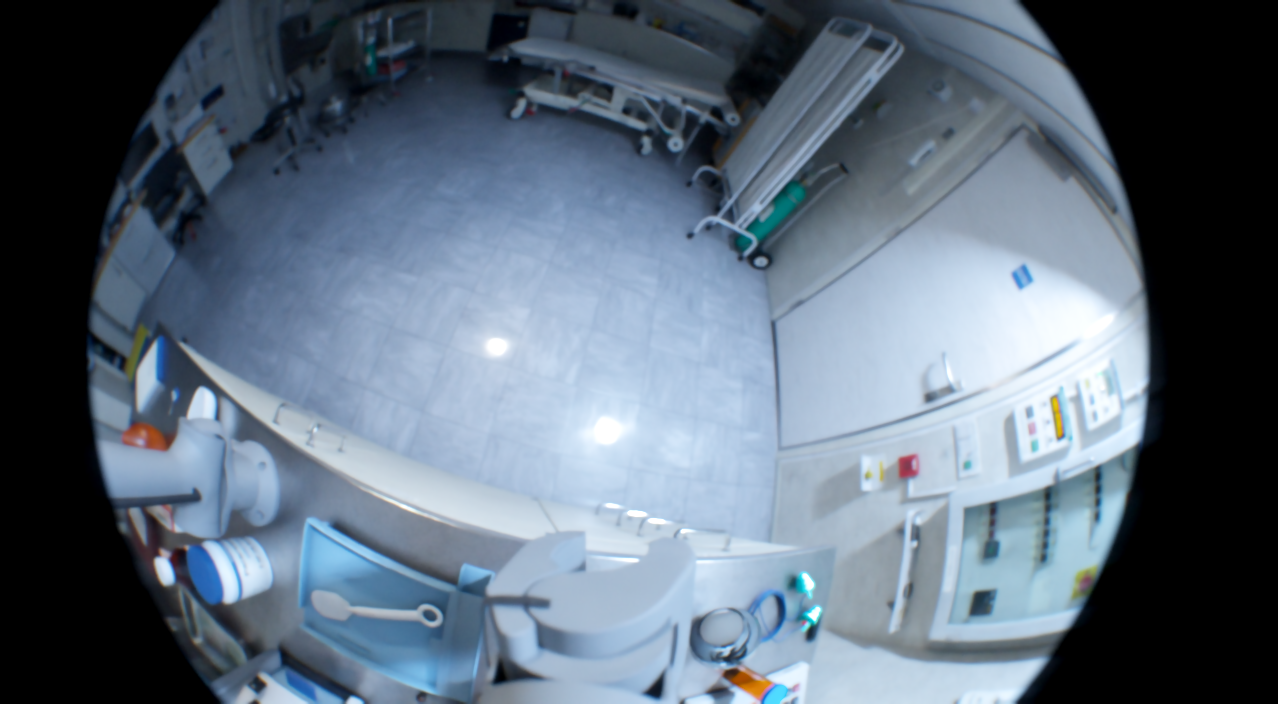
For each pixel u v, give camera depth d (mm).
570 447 1194
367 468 369
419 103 1766
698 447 1377
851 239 1322
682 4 1832
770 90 2492
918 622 371
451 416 1079
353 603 150
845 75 795
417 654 151
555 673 52
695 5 1947
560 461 1158
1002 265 447
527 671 52
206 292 616
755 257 1981
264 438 181
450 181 1518
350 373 970
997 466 377
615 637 65
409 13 1045
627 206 1884
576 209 1725
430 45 2123
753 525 1300
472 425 1096
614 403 1331
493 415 1141
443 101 1856
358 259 1150
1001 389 430
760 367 1711
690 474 1311
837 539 925
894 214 1018
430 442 1010
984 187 471
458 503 415
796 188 1496
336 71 1595
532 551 119
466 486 683
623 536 502
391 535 215
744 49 2187
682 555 121
